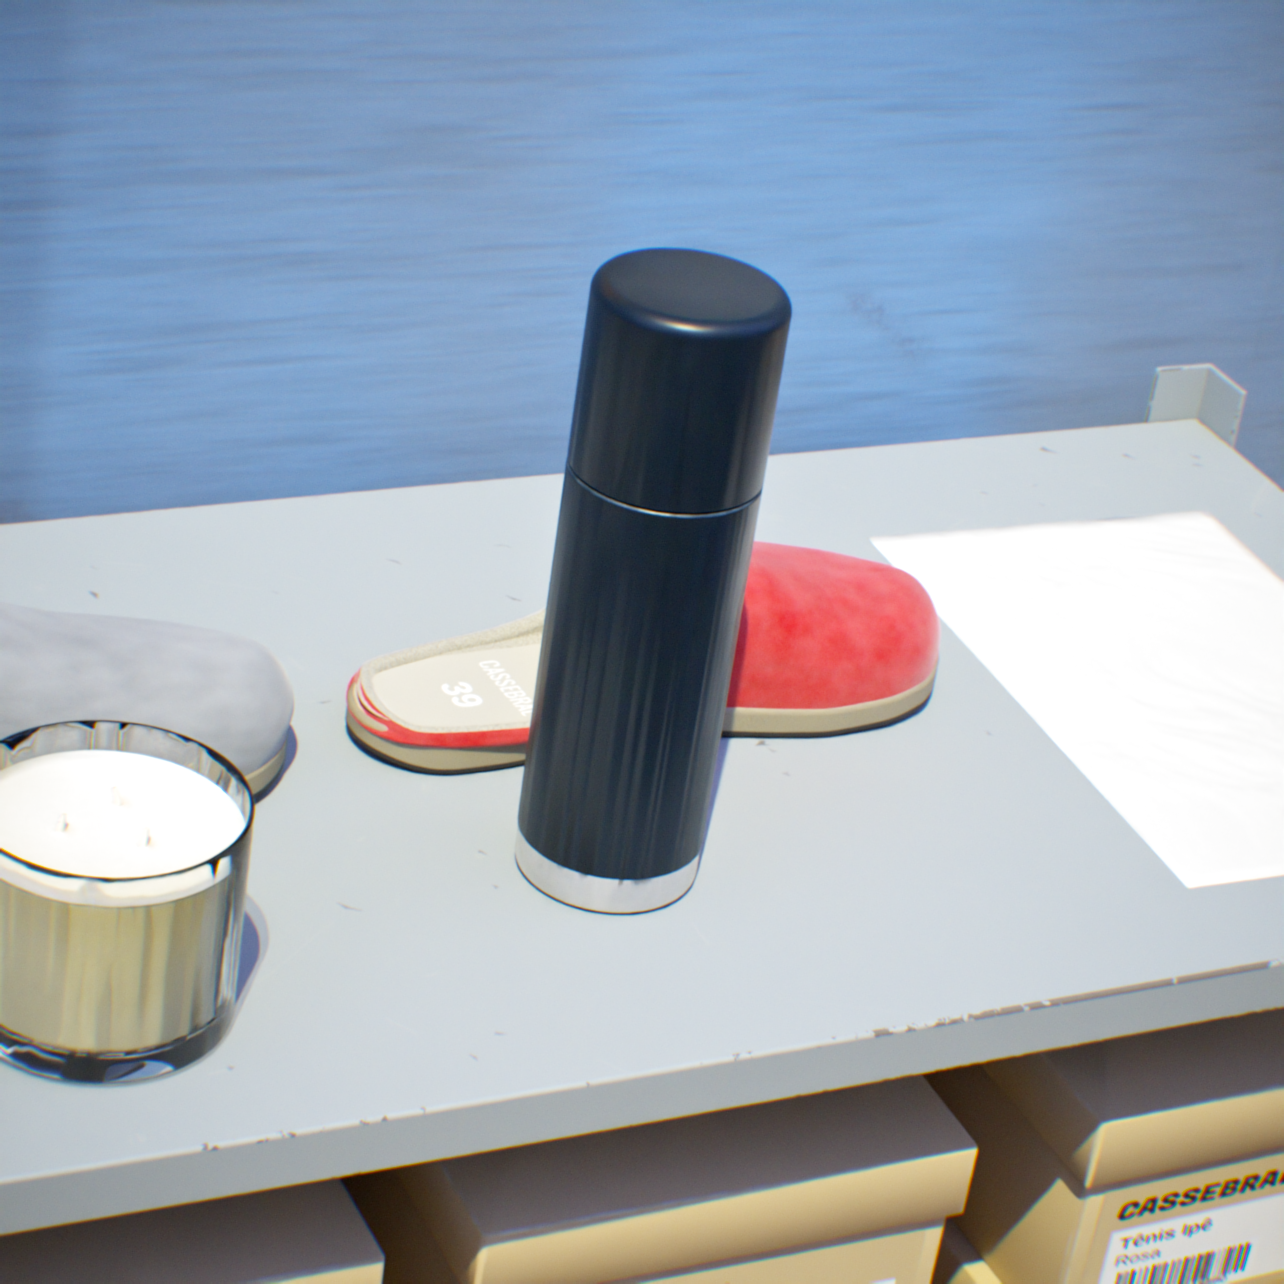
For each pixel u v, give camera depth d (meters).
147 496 1.584
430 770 1.381
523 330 1.624
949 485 1.678
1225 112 1.736
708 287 1.218
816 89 1.624
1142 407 1.814
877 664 1.446
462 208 1.576
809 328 1.695
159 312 1.537
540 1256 1.313
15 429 1.536
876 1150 1.374
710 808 1.390
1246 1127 1.453
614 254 1.624
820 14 1.604
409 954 1.273
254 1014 1.228
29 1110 1.163
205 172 1.511
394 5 1.508
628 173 1.604
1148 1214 1.460
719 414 1.208
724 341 1.193
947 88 1.656
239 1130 1.169
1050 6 1.657
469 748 1.380
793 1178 1.351
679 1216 1.333
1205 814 1.437
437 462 1.642
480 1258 1.301
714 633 1.260
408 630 1.484
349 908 1.294
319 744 1.393
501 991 1.261
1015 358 1.760
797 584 1.438
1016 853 1.391
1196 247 1.774
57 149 1.475
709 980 1.285
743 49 1.596
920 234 1.694
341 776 1.374
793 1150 1.367
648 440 1.212
